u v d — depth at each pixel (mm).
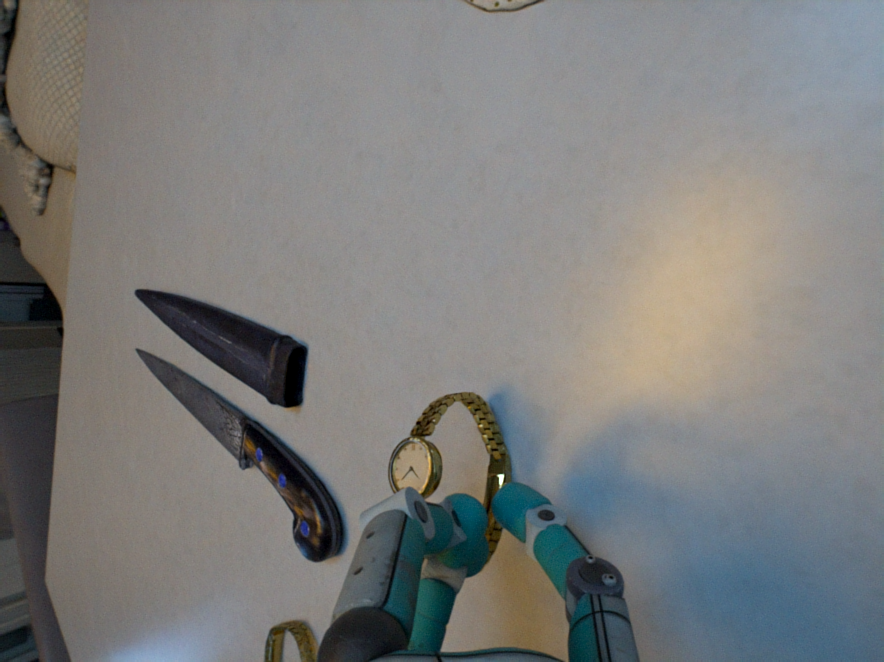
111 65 535
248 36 349
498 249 219
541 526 152
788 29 148
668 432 175
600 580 127
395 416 266
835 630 147
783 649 155
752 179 156
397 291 261
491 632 230
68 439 716
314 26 299
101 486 620
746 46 155
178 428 456
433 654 79
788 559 153
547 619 210
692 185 167
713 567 167
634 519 184
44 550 1017
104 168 564
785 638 155
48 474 1114
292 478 305
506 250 216
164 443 480
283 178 327
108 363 582
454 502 155
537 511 160
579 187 193
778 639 156
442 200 239
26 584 976
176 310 415
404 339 259
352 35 277
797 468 151
